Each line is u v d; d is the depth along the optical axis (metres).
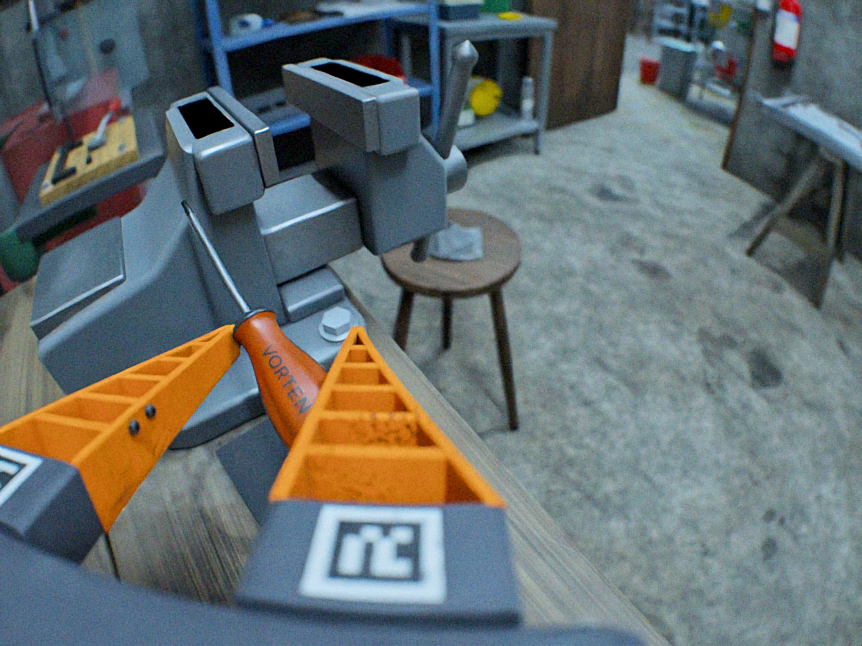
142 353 0.229
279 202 0.282
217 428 0.245
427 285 0.881
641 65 3.864
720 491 1.073
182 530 0.207
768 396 1.283
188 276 0.223
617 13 2.507
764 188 2.296
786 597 0.799
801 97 1.628
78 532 0.068
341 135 0.245
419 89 1.870
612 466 1.173
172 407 0.116
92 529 0.073
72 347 0.199
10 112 1.112
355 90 0.220
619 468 1.167
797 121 1.280
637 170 2.421
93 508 0.075
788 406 1.243
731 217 2.087
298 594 0.053
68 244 0.235
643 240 1.917
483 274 0.898
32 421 0.086
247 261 0.239
